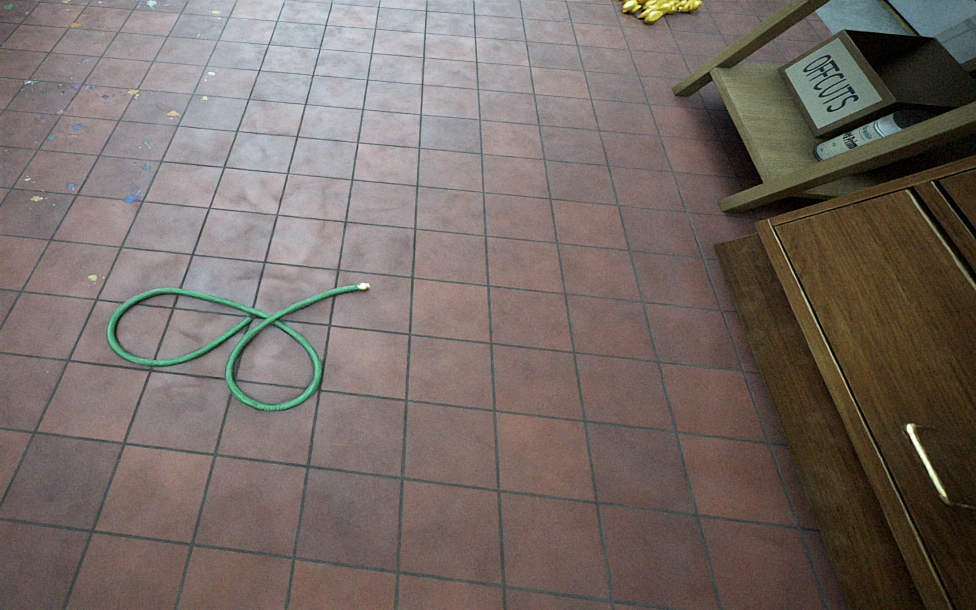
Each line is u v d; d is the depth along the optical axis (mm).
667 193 737
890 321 443
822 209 522
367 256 662
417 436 529
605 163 771
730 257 650
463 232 688
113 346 567
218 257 656
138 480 500
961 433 383
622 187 742
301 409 544
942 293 410
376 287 634
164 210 700
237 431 529
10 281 629
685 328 609
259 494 494
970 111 455
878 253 463
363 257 661
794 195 643
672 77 900
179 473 504
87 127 795
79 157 756
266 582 453
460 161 767
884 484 425
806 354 529
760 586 458
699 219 709
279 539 472
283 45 934
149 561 460
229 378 548
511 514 488
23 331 590
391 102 845
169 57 906
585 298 631
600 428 538
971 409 380
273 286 632
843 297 486
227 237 675
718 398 560
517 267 656
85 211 696
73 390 551
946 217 418
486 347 590
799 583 460
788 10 670
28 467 505
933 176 432
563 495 499
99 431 526
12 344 581
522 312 618
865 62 648
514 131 809
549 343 594
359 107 836
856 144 622
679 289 641
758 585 459
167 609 440
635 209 718
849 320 476
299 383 560
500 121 822
